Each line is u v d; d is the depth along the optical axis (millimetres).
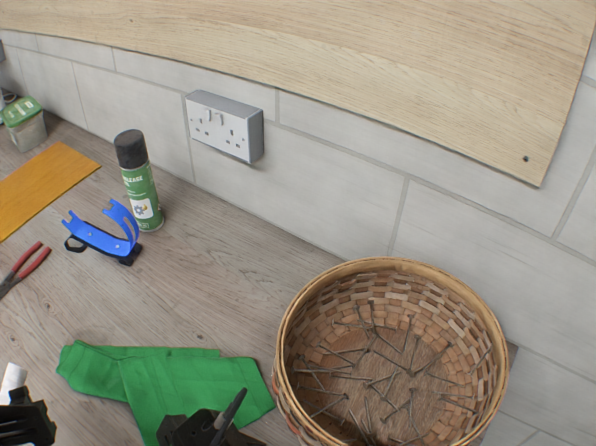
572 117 395
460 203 562
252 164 769
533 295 570
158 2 630
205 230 821
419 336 629
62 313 667
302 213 770
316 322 641
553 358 611
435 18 415
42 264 743
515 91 412
